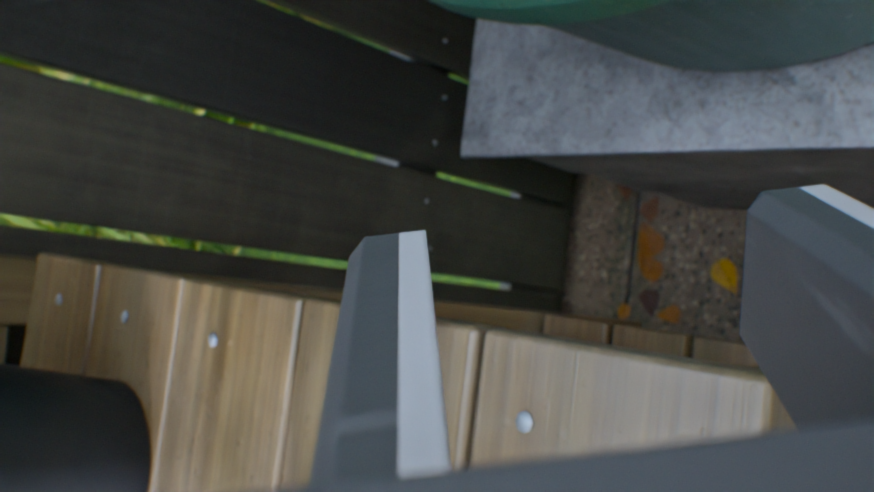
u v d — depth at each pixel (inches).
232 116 31.77
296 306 13.74
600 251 47.50
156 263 29.32
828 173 28.63
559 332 37.17
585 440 9.56
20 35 25.73
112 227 28.13
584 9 16.62
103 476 15.47
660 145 25.36
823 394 3.15
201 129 30.36
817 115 22.19
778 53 21.18
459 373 11.03
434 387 2.29
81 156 27.25
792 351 3.39
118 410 16.30
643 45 21.23
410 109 38.01
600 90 27.16
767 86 23.25
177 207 29.81
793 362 3.39
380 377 2.38
